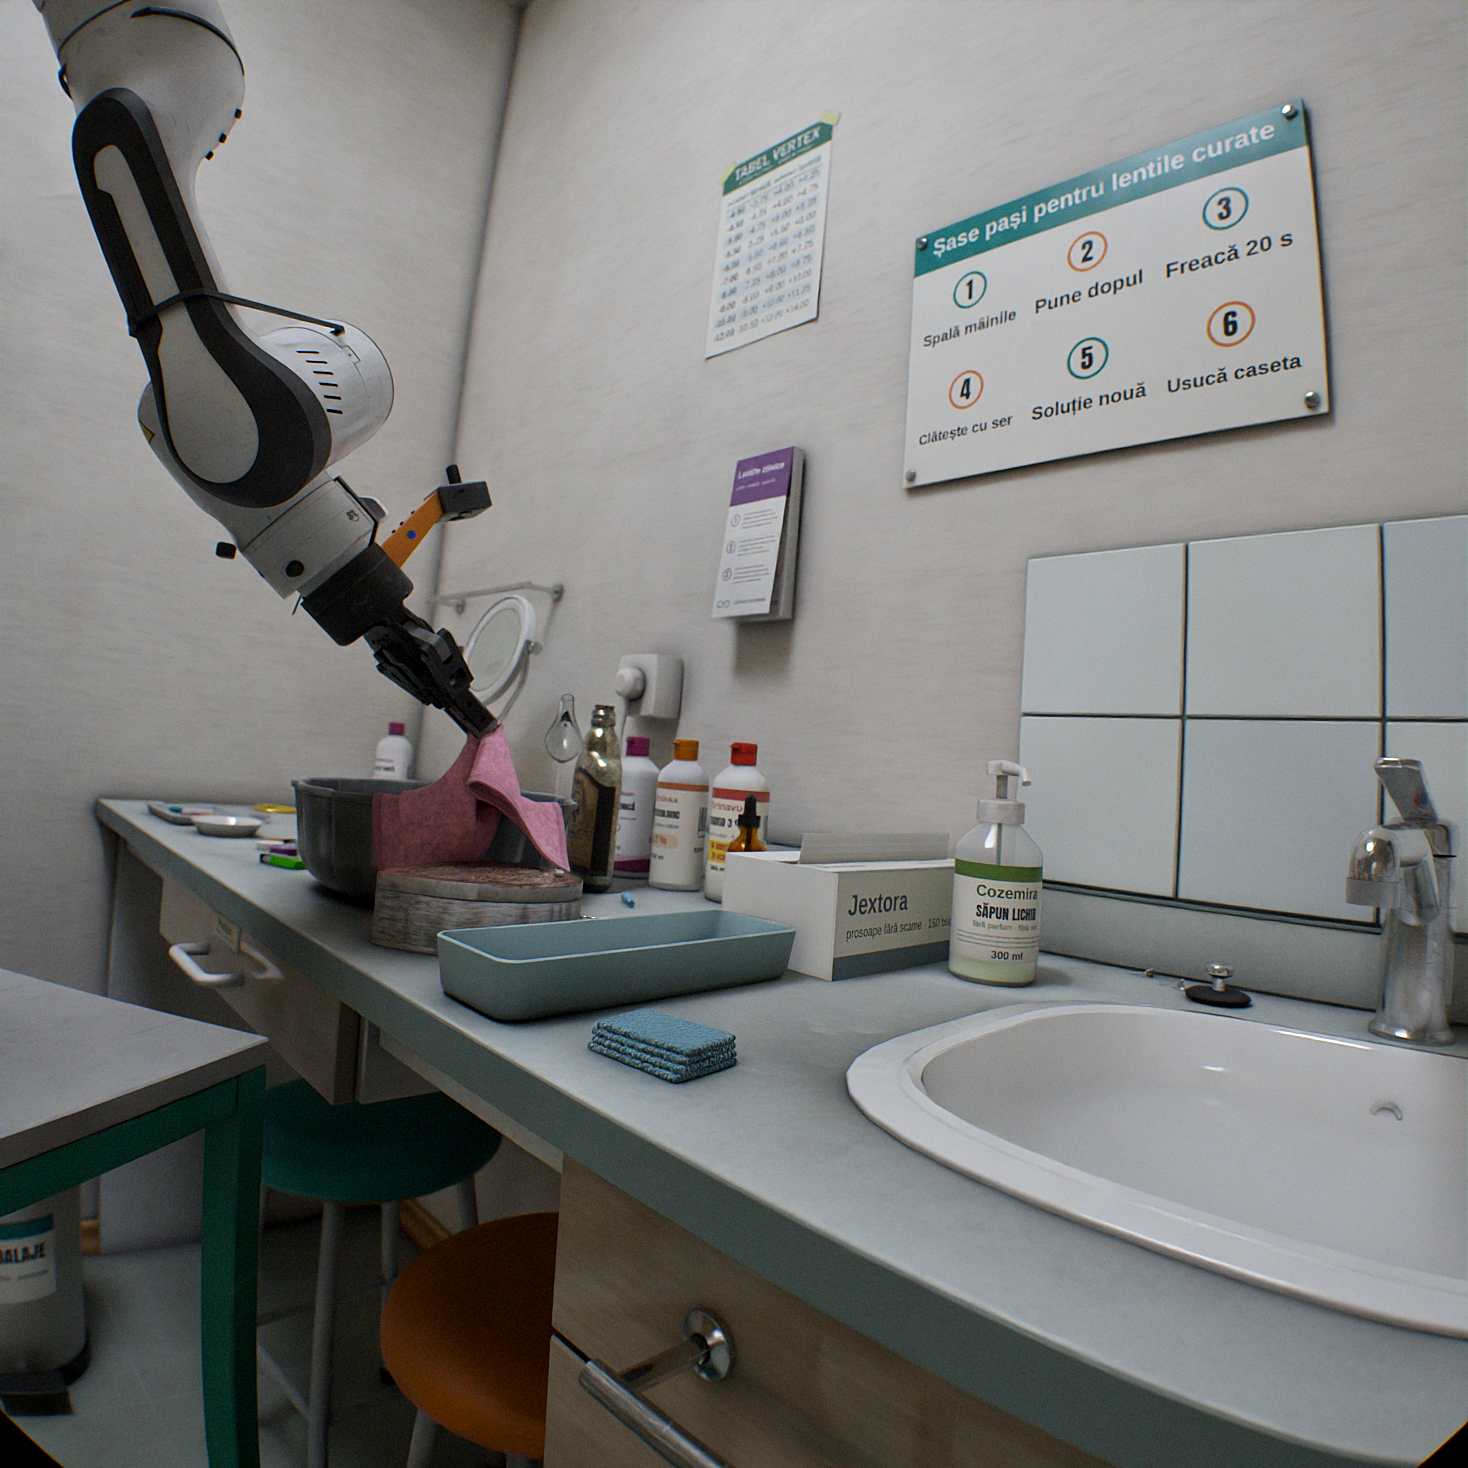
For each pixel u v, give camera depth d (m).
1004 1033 0.516
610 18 1.631
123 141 0.460
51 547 1.320
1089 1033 0.563
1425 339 0.639
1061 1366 0.217
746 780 0.940
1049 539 0.855
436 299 1.798
